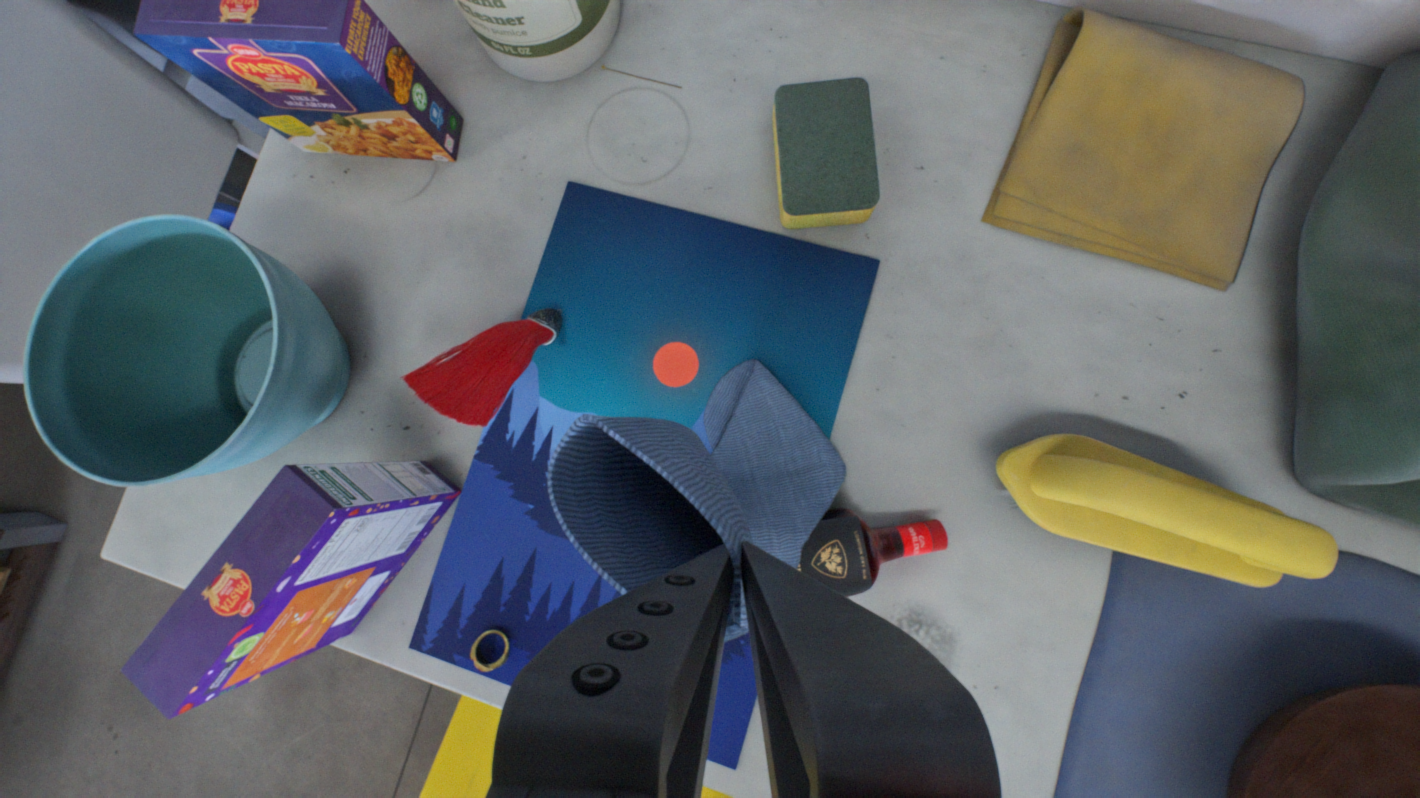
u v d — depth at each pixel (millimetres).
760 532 340
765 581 106
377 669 1294
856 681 68
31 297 694
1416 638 342
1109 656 356
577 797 62
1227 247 376
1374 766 335
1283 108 367
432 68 451
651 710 64
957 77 412
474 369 355
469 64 448
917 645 77
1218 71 370
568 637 79
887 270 399
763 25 430
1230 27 389
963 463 379
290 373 330
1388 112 334
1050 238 389
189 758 1307
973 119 407
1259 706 346
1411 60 356
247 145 920
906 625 370
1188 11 387
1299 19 370
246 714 1308
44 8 629
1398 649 343
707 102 427
